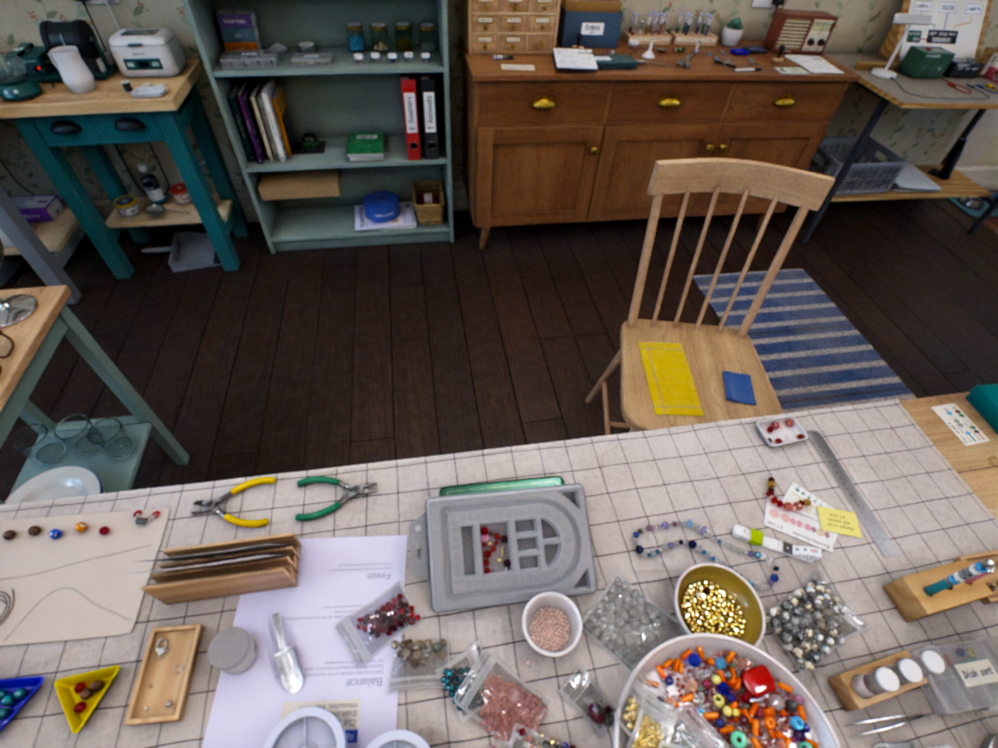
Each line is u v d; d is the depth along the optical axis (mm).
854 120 2590
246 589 616
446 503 650
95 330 1937
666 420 1209
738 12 2109
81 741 520
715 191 1187
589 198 2204
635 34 2045
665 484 761
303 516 690
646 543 698
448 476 754
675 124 2010
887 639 626
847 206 2845
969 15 2154
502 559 648
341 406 1751
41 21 1742
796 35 2043
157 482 1529
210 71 1711
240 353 1892
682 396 1259
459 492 688
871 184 2543
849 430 844
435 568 626
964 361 2043
